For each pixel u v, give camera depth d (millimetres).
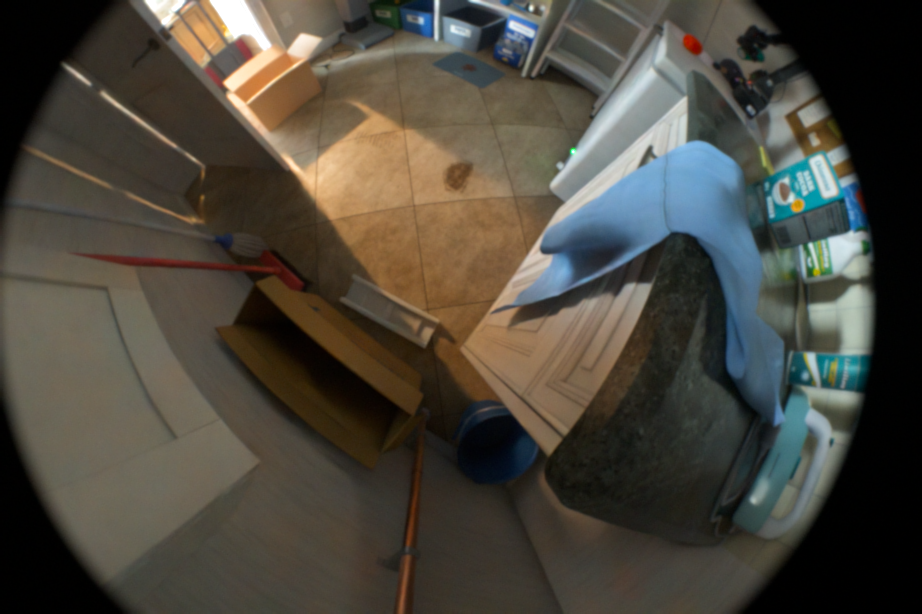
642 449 99
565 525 492
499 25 950
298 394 548
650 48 388
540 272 612
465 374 998
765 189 108
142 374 140
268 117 982
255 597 95
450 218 1038
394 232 1034
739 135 120
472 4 901
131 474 60
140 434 98
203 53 960
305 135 1073
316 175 1057
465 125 1071
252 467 182
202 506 99
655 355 112
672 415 100
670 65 209
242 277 968
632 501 96
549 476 126
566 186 903
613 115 479
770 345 99
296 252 1030
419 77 1098
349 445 509
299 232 1036
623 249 214
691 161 132
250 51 955
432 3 978
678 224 132
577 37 787
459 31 980
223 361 482
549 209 1042
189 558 81
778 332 101
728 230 102
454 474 770
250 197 1051
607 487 97
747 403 98
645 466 98
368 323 1011
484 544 451
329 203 1044
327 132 1072
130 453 75
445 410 988
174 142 739
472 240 1032
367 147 1063
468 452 875
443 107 1080
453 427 983
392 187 1048
